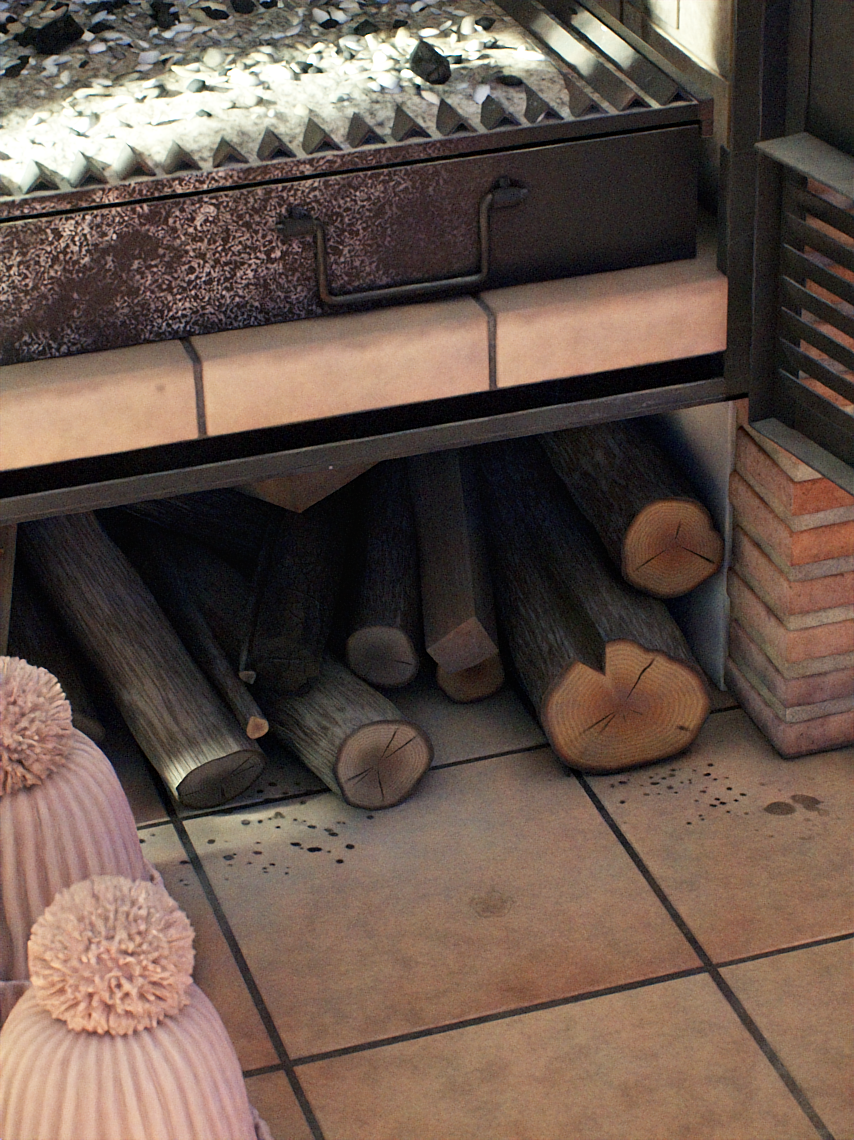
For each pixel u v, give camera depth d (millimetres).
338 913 2165
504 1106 1965
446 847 2238
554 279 2114
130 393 1996
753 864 2209
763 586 2297
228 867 2221
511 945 2125
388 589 2373
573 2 2249
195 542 2505
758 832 2247
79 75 2058
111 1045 1729
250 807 2293
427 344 2054
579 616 2318
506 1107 1964
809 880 2189
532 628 2319
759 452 2259
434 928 2146
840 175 1918
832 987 2072
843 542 2244
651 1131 1939
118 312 2010
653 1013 2051
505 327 2068
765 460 2249
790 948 2117
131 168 1968
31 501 2010
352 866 2218
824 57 1952
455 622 2345
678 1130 1939
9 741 1942
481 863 2218
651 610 2336
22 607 2305
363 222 2039
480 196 2059
